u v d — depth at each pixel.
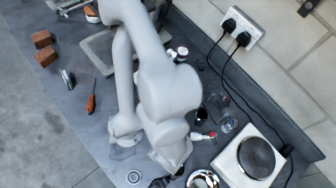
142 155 0.704
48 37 0.779
